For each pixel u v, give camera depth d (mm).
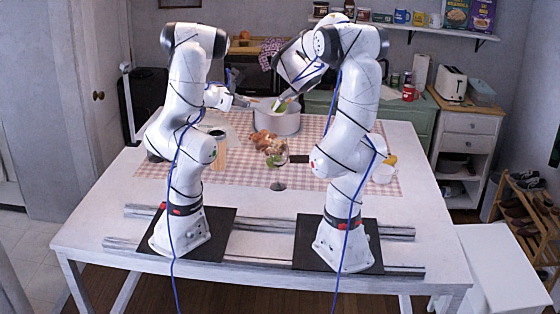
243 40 2550
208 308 2237
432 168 2805
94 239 1431
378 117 2630
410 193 1740
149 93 2748
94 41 2390
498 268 1659
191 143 1200
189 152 1201
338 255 1281
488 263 1692
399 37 2821
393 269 1287
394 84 2768
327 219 1309
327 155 1148
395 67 2932
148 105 2795
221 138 1781
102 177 1796
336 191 1260
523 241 2286
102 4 2419
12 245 2556
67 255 1416
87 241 1419
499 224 1936
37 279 2310
